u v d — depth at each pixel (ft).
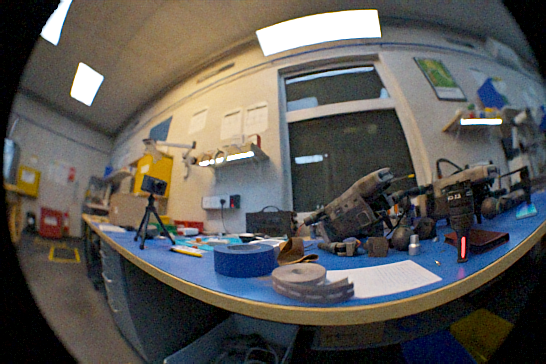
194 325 1.859
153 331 1.122
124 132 8.398
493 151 1.790
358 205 1.329
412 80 3.002
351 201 1.397
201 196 4.074
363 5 3.318
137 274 1.353
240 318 2.303
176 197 4.419
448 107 2.524
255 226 2.835
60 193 4.177
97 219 2.603
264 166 3.683
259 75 4.582
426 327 1.113
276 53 4.335
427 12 2.537
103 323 1.014
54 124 3.429
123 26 2.546
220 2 3.273
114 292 1.170
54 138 3.607
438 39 2.868
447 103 2.547
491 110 1.455
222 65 5.529
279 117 3.963
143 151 6.067
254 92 4.421
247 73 4.807
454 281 0.324
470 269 0.322
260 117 4.080
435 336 0.851
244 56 5.218
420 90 2.880
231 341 1.708
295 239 1.224
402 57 3.226
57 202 3.809
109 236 1.279
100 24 1.750
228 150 3.057
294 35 3.847
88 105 5.252
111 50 3.187
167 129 5.609
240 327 2.216
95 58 2.965
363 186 1.263
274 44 4.119
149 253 1.095
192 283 0.699
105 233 1.364
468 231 0.433
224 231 3.598
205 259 1.242
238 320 2.292
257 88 4.431
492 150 1.810
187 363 0.950
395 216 2.114
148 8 2.452
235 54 5.491
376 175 1.175
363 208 1.283
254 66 4.554
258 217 2.861
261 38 3.992
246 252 0.959
